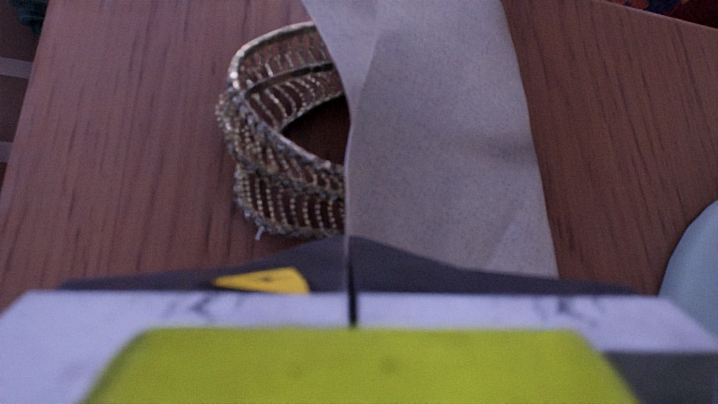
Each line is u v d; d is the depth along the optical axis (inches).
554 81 8.67
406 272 3.22
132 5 6.87
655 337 2.28
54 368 1.99
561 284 2.94
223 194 6.34
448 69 6.63
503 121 6.92
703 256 7.54
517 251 6.47
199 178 6.32
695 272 7.42
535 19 9.06
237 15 7.29
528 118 7.47
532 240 6.62
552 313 2.45
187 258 5.96
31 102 6.09
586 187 8.08
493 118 6.81
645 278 7.80
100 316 2.34
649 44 9.74
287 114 6.98
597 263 7.63
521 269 6.40
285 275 3.01
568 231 7.68
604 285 2.93
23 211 5.63
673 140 9.03
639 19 9.91
